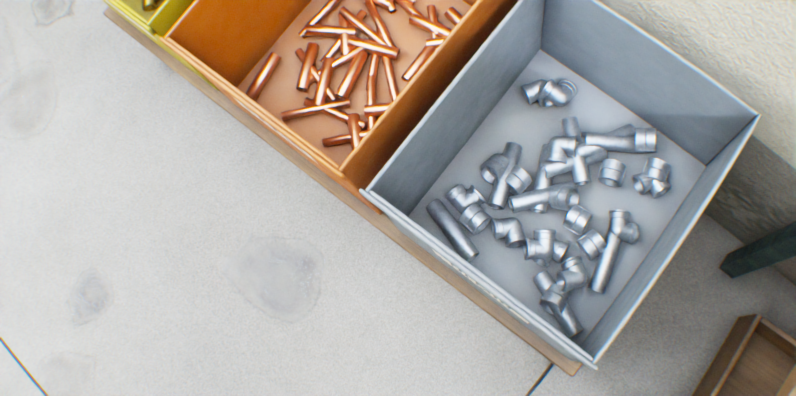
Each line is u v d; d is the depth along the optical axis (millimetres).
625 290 1003
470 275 841
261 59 1241
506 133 1141
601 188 1098
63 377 1536
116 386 1510
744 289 1336
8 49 1773
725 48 826
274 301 1492
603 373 1353
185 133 1609
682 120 1001
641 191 1073
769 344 1292
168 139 1614
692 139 1030
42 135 1684
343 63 1196
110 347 1532
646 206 1080
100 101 1672
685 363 1328
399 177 954
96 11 1738
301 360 1456
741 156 1047
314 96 1189
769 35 727
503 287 1092
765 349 1291
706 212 1372
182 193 1579
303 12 1248
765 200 1110
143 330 1527
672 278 1368
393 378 1419
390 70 1181
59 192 1639
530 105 1145
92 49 1712
